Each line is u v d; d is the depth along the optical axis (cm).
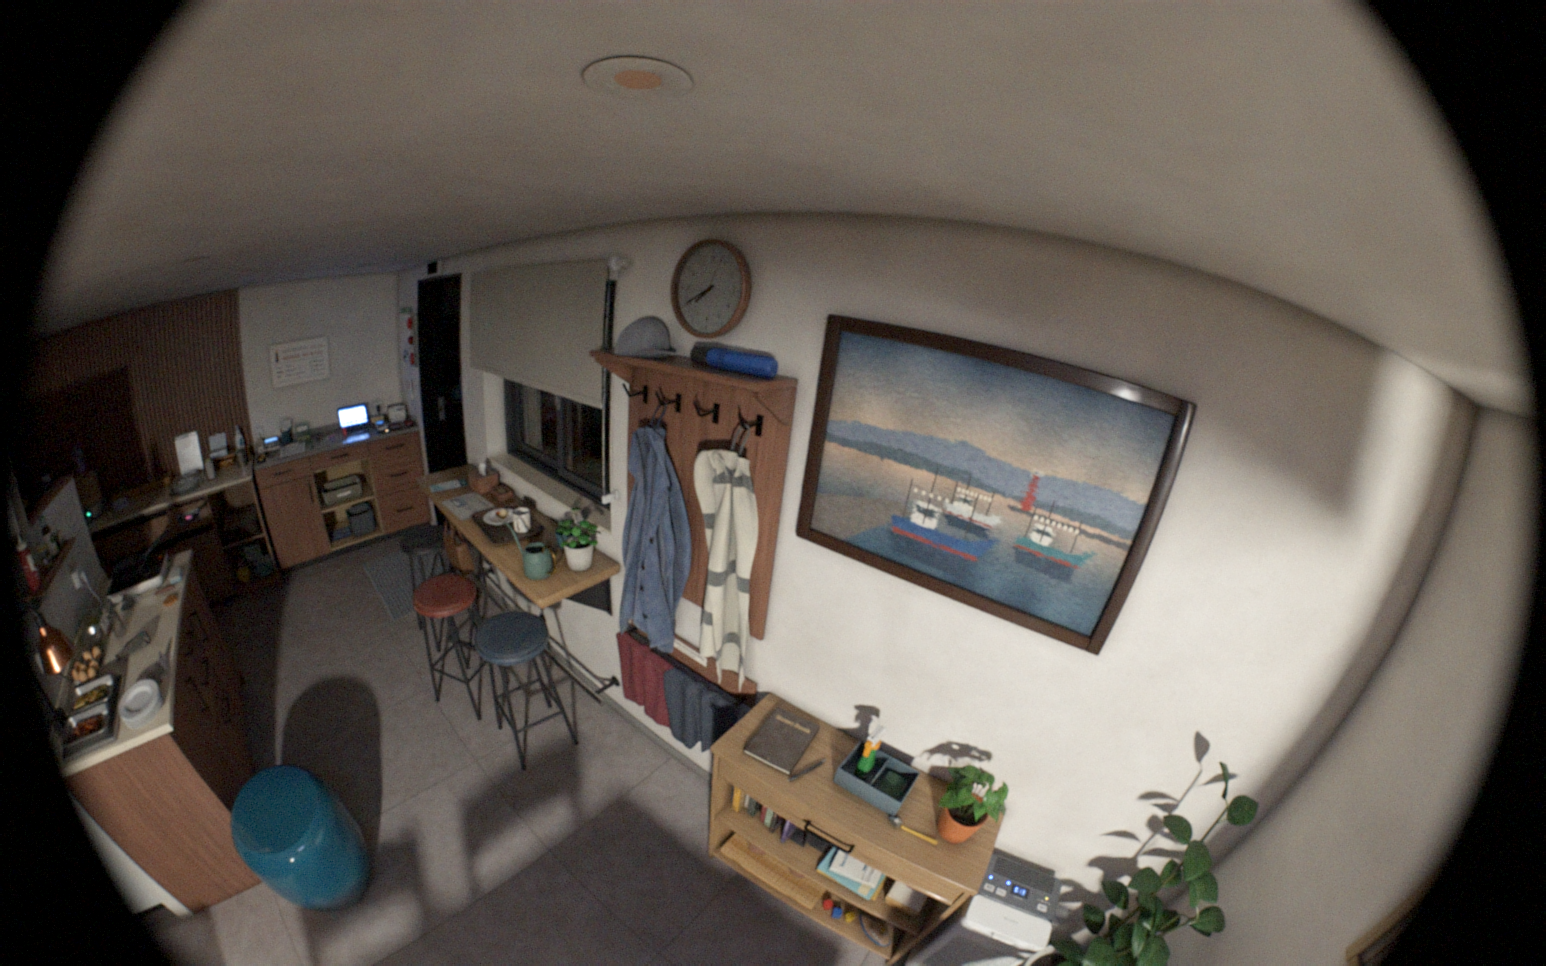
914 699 119.3
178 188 24.9
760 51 31.5
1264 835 58.6
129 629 65.9
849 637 126.7
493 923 107.1
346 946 72.1
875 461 109.3
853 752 122.8
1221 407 64.2
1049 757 99.4
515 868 131.1
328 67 20.0
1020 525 93.1
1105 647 87.2
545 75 34.3
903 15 23.1
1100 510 82.5
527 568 158.7
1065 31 19.1
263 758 120.7
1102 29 17.2
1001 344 87.3
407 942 86.2
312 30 13.9
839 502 117.4
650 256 134.1
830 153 58.6
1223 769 60.9
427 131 43.1
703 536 146.4
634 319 144.2
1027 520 92.0
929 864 93.5
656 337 125.7
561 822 156.3
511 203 98.4
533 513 208.0
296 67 17.4
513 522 188.5
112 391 108.5
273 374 231.7
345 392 292.1
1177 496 73.0
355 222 90.8
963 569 102.9
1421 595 35.7
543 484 212.9
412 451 318.5
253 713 137.9
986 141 43.0
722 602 134.7
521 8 21.6
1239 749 68.5
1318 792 47.6
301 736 142.9
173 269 68.6
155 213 26.8
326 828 83.3
